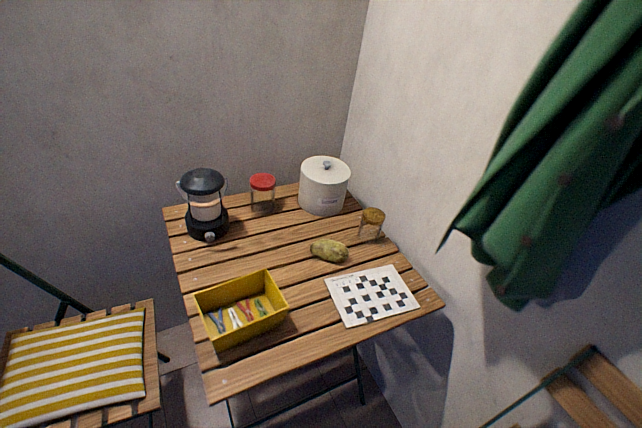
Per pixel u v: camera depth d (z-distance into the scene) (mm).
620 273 546
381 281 884
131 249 1127
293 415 1287
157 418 1228
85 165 889
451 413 1012
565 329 646
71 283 1110
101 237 1048
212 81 892
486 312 809
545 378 665
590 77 384
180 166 1009
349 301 826
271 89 978
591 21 393
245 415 1268
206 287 823
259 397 1320
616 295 558
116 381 838
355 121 1127
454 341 931
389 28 890
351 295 840
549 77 442
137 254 1151
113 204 994
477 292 820
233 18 818
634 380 561
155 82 834
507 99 649
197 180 819
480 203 534
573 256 604
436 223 893
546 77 442
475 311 839
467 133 746
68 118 802
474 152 741
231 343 698
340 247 899
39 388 802
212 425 1231
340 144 1230
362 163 1145
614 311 565
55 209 929
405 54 860
